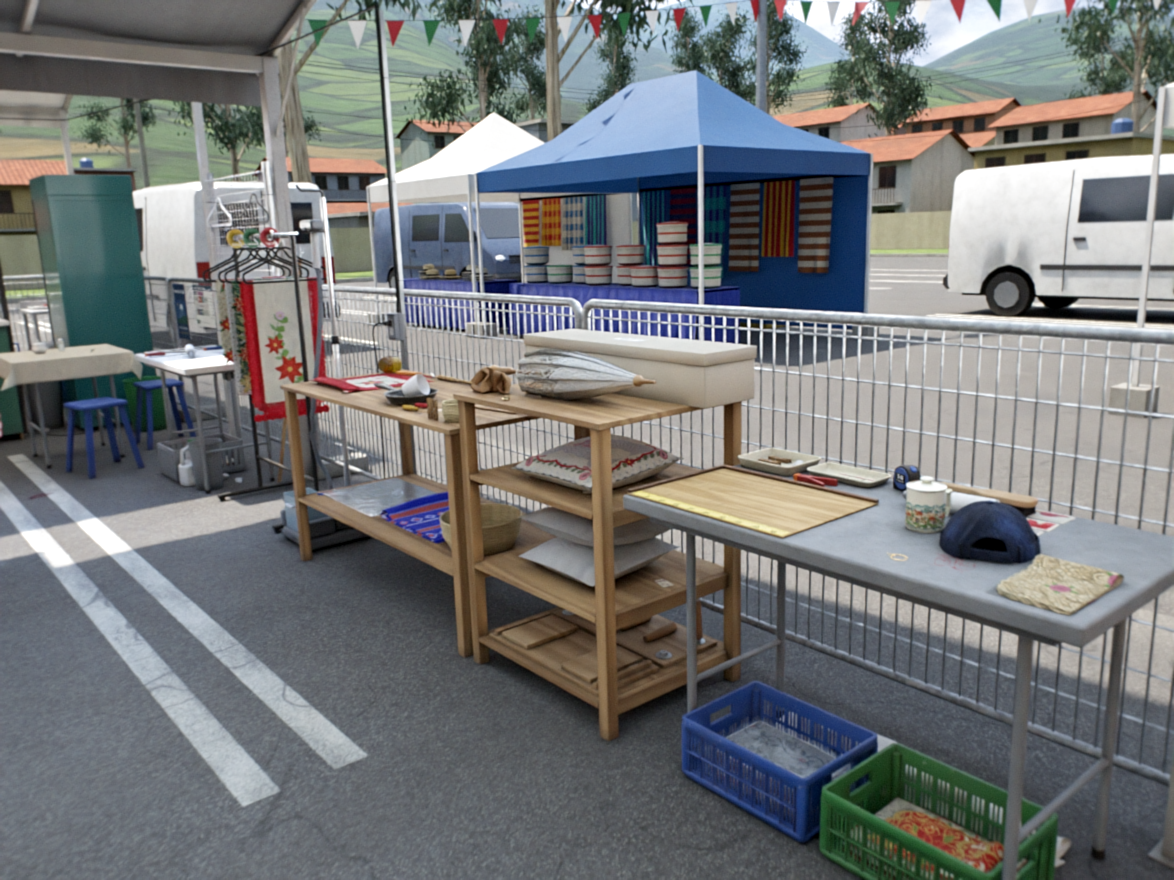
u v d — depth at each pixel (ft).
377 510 12.820
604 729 8.689
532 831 7.403
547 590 9.225
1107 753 6.704
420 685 9.876
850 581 6.331
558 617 10.428
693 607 7.936
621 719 9.061
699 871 6.882
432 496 12.704
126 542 14.960
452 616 11.645
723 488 7.865
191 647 10.982
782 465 8.608
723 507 7.329
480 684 9.857
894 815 7.132
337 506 13.073
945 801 7.188
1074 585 5.549
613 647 8.533
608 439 8.126
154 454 21.216
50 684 10.159
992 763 8.136
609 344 9.379
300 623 11.575
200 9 15.181
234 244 16.549
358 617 11.704
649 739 8.689
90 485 18.622
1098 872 6.742
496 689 9.737
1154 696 9.183
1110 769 6.727
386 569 13.373
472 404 9.749
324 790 8.042
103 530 15.623
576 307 11.498
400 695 9.673
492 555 10.873
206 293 21.917
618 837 7.297
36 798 8.056
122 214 23.886
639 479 9.267
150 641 11.184
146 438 23.011
